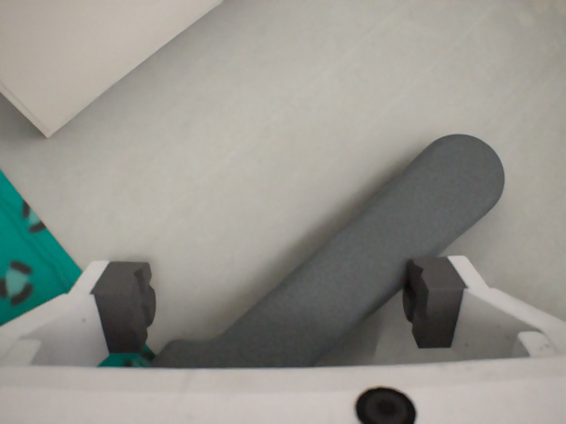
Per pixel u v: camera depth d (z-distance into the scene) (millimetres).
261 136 150
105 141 148
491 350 93
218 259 137
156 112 152
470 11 170
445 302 99
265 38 162
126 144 148
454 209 124
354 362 128
